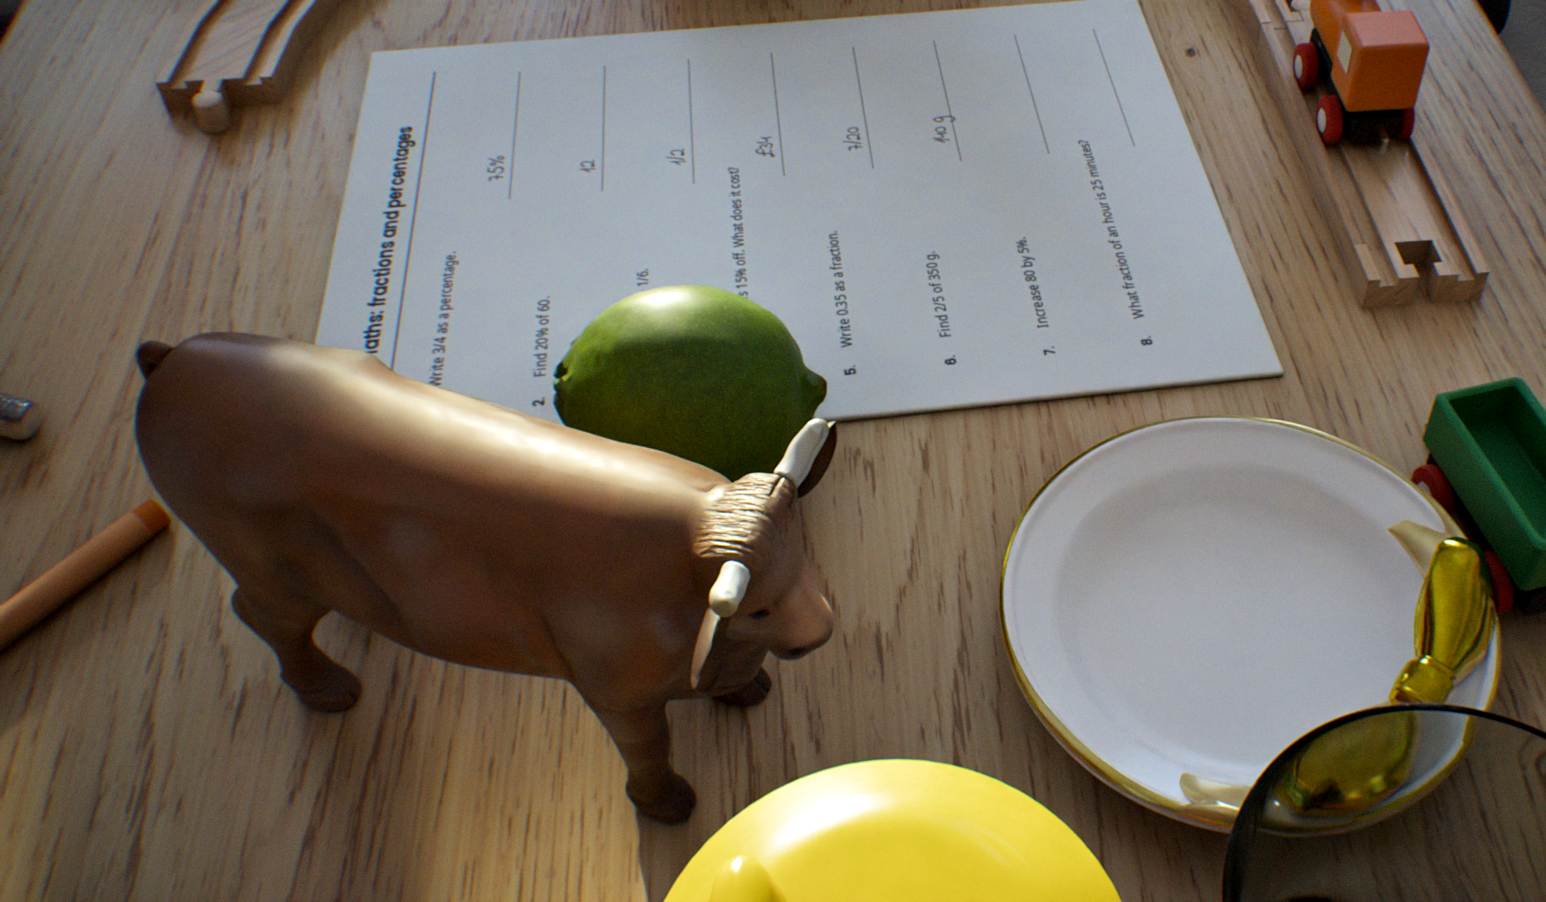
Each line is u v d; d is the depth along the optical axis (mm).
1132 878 377
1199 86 598
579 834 383
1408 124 552
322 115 576
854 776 276
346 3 626
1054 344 498
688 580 326
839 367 489
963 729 404
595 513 330
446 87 585
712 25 620
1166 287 517
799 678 414
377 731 401
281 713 404
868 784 273
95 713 403
